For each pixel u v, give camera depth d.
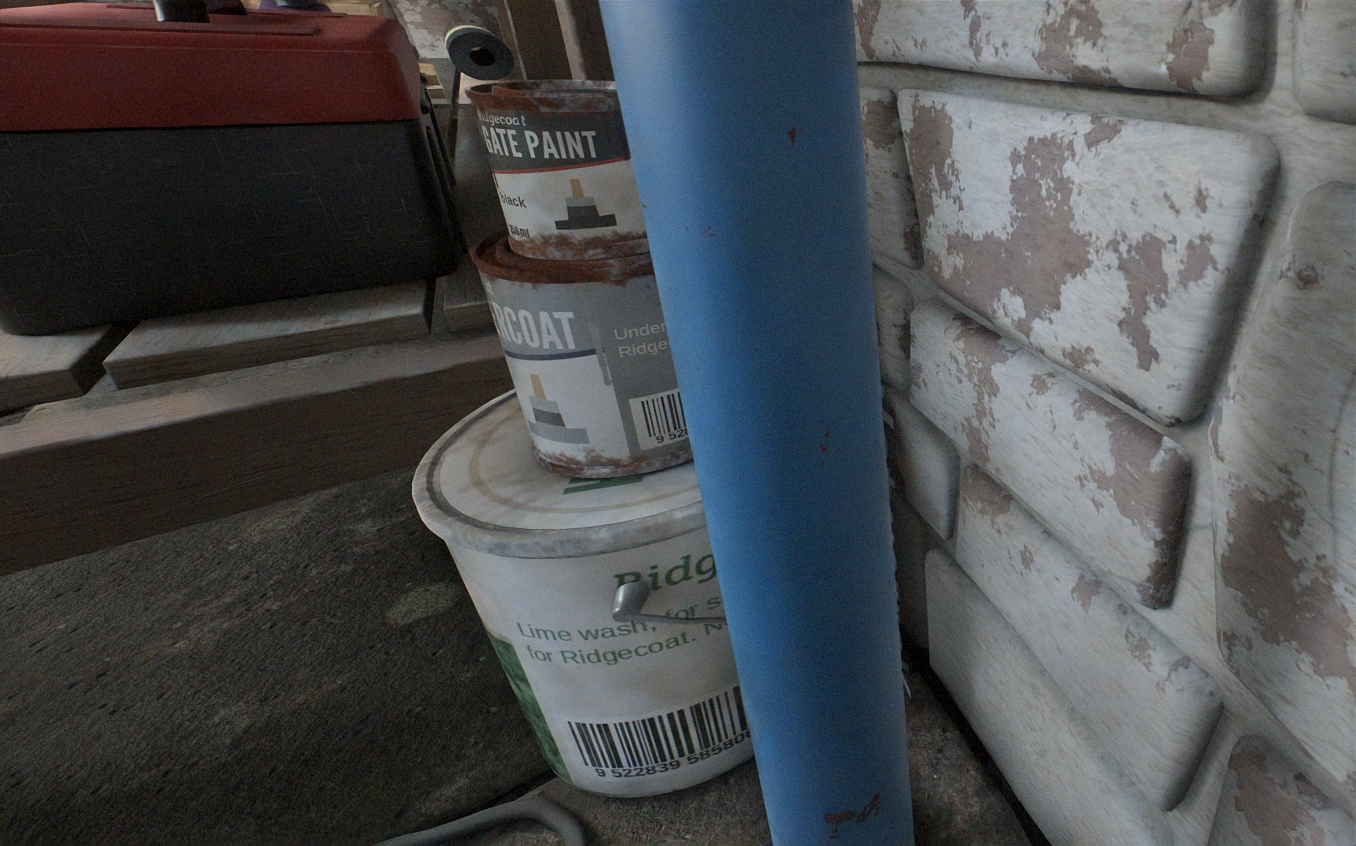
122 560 0.492
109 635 0.437
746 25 0.099
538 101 0.273
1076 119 0.232
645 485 0.329
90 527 0.354
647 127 0.103
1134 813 0.295
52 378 0.365
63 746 0.374
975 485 0.358
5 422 0.640
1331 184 0.166
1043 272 0.259
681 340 0.118
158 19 0.451
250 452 0.385
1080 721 0.329
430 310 0.488
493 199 0.704
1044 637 0.323
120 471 0.355
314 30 0.461
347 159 0.455
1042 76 0.240
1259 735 0.236
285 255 0.451
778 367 0.120
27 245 0.380
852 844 0.175
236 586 0.478
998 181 0.275
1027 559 0.323
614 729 0.346
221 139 0.415
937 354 0.344
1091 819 0.321
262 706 0.402
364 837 0.346
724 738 0.375
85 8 0.513
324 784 0.366
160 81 0.393
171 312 0.425
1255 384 0.188
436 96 1.252
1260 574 0.202
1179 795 0.271
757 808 0.372
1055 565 0.307
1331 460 0.175
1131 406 0.240
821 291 0.120
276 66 0.422
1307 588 0.189
